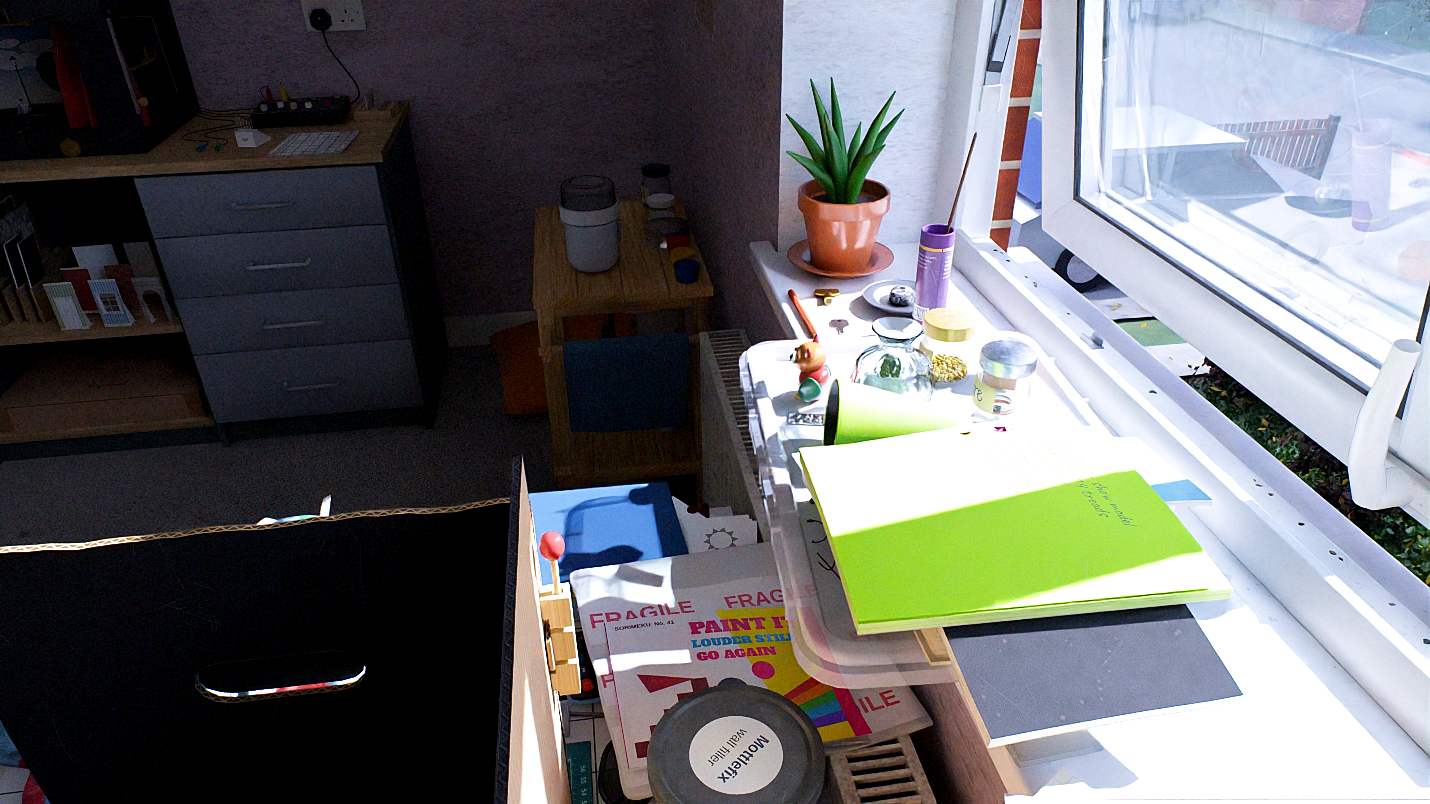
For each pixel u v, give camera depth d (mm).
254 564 518
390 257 2199
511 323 2861
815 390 804
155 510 2179
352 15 2374
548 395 1700
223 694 707
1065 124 1039
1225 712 535
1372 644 550
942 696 698
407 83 2484
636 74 2560
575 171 2669
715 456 1246
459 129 2563
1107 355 894
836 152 993
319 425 2445
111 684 546
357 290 2228
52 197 2466
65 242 2529
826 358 810
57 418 2324
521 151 2618
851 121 1080
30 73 2230
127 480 2285
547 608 534
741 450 1029
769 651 755
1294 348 758
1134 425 767
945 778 707
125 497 2224
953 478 604
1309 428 744
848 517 571
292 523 510
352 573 531
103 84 1995
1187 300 876
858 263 1064
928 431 718
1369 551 698
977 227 1154
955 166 1092
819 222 1035
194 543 506
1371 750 511
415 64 2463
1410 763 504
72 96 2043
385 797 628
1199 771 501
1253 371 798
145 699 556
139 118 2054
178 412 2364
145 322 2251
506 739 354
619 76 2556
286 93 2372
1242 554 644
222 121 2321
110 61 1975
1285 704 539
